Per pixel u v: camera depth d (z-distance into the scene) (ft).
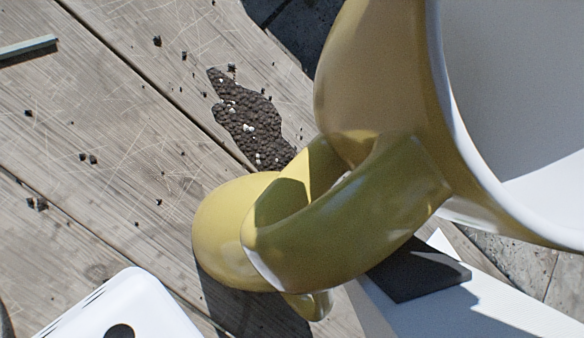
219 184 1.013
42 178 0.837
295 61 4.335
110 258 0.874
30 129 0.842
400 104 0.231
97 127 0.903
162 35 1.007
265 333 1.005
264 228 0.245
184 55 1.015
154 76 0.981
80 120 0.889
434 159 0.225
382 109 0.254
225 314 0.967
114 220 0.888
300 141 1.145
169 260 0.928
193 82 1.025
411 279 0.221
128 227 0.899
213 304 0.958
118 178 0.906
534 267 5.656
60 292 0.821
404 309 0.206
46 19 0.890
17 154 0.824
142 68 0.971
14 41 0.854
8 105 0.830
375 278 0.230
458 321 0.191
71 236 0.846
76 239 0.850
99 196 0.882
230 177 1.030
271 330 1.014
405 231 0.224
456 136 0.202
